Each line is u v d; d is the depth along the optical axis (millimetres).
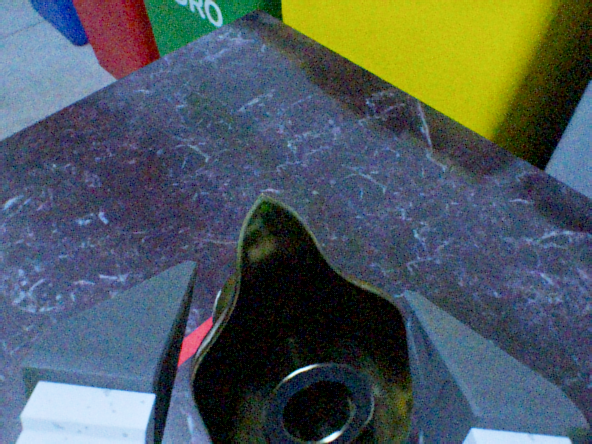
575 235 464
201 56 619
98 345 104
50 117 548
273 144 528
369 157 519
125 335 109
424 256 447
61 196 481
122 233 456
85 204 476
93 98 568
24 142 524
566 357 392
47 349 99
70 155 514
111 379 97
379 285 428
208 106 563
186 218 468
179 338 134
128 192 485
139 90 578
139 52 1452
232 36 646
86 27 1651
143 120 547
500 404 108
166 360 108
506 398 111
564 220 474
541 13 537
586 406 369
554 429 107
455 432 113
